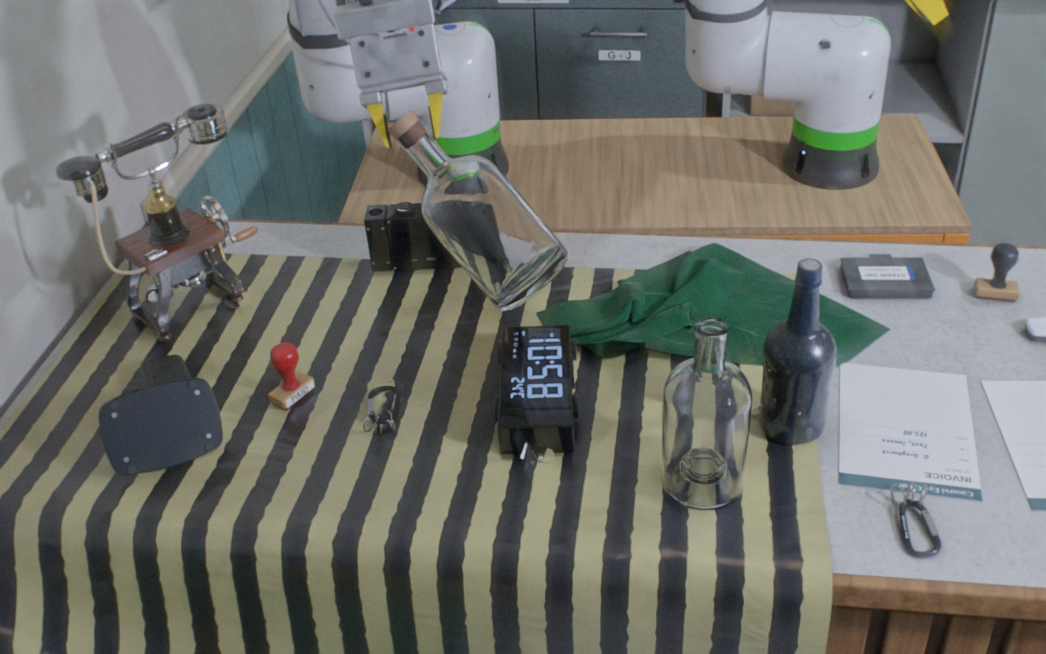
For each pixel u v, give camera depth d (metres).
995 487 1.170
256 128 2.144
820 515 1.150
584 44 2.666
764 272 1.515
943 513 1.144
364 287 1.540
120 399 1.237
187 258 1.430
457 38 1.697
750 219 1.688
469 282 1.536
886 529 1.131
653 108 2.736
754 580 1.091
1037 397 1.279
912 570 1.086
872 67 1.642
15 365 1.411
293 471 1.247
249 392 1.365
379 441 1.280
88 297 1.579
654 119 1.979
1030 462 1.195
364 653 1.217
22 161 1.408
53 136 1.474
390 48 1.068
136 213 1.707
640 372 1.357
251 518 1.185
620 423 1.284
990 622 1.115
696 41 1.686
